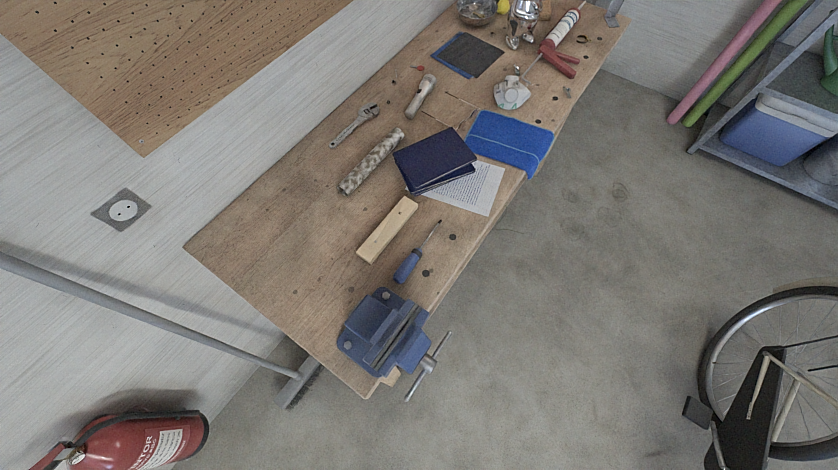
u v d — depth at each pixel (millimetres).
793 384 1236
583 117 2249
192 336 904
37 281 593
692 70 2139
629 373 1559
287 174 956
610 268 1784
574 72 1107
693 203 1956
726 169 2060
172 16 574
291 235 872
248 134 853
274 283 816
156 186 728
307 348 750
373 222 887
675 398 1513
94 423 875
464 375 1558
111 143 617
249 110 819
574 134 2186
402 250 852
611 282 1750
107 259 723
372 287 810
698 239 1855
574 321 1664
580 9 1239
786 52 1768
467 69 1136
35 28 455
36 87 501
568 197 1977
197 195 823
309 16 794
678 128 2204
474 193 925
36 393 749
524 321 1665
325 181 945
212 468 1405
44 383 752
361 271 828
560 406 1501
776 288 1464
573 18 1188
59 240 630
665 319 1666
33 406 759
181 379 1149
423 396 1520
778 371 1200
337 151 991
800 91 1644
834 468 1397
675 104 2298
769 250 1825
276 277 822
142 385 1010
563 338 1628
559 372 1562
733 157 1987
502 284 1748
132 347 903
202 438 1167
